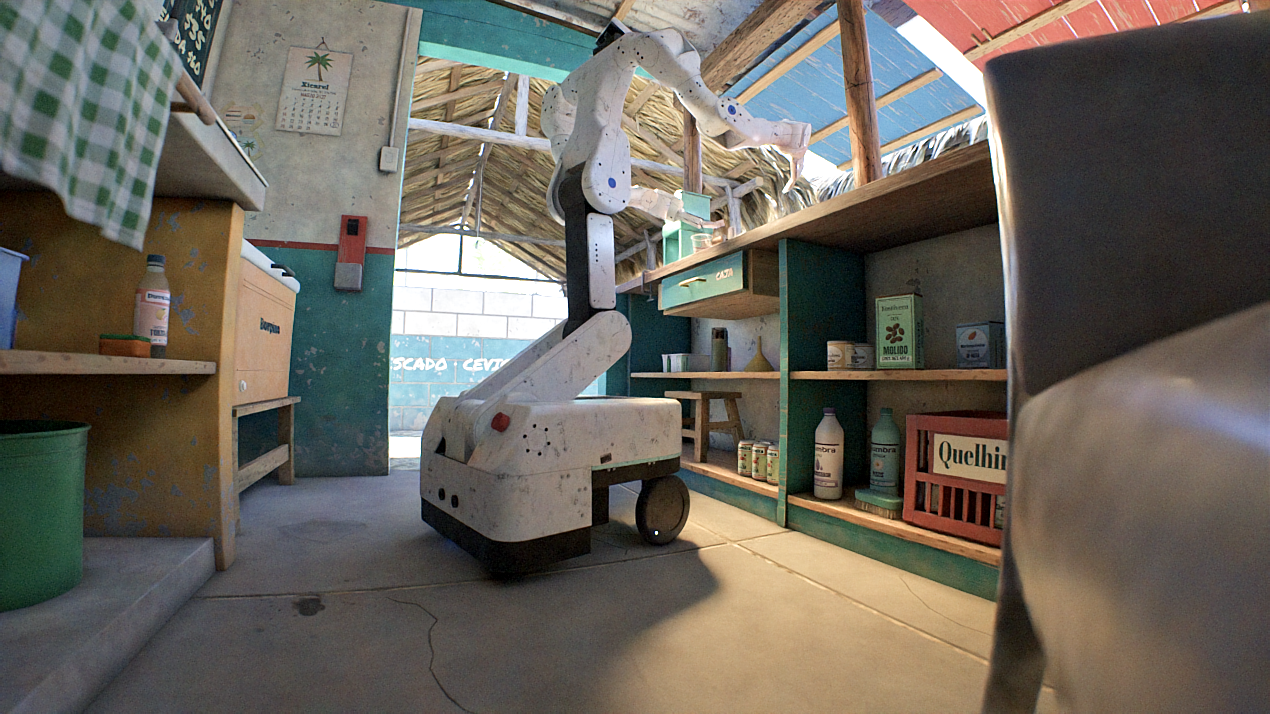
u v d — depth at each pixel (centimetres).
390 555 107.8
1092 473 15.8
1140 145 24.5
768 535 130.9
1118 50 26.3
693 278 181.0
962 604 81.6
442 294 367.0
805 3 186.9
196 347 87.5
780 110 262.4
